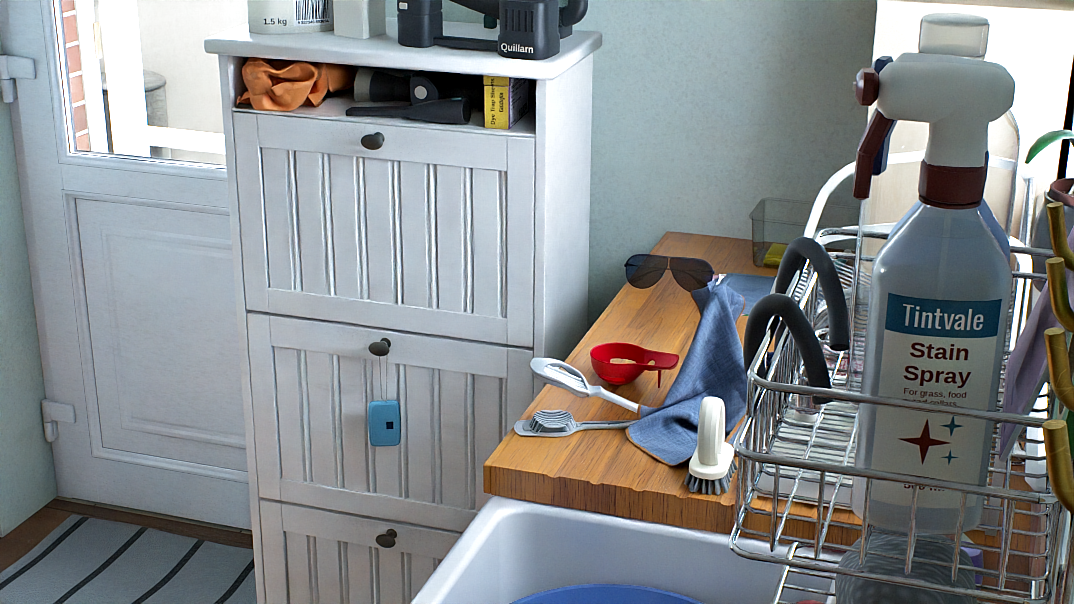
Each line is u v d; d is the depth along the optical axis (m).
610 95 2.625
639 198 2.674
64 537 3.455
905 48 2.083
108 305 3.406
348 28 2.459
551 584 1.833
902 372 0.776
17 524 3.513
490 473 1.820
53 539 3.446
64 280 3.403
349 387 2.626
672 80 2.580
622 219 2.699
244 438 3.412
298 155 2.498
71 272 3.387
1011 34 2.032
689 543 1.752
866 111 2.493
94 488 3.590
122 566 3.339
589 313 2.785
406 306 2.529
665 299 2.352
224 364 3.353
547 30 2.295
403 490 2.666
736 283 2.413
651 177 2.653
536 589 1.842
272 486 2.751
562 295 2.540
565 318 2.576
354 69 2.618
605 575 1.804
